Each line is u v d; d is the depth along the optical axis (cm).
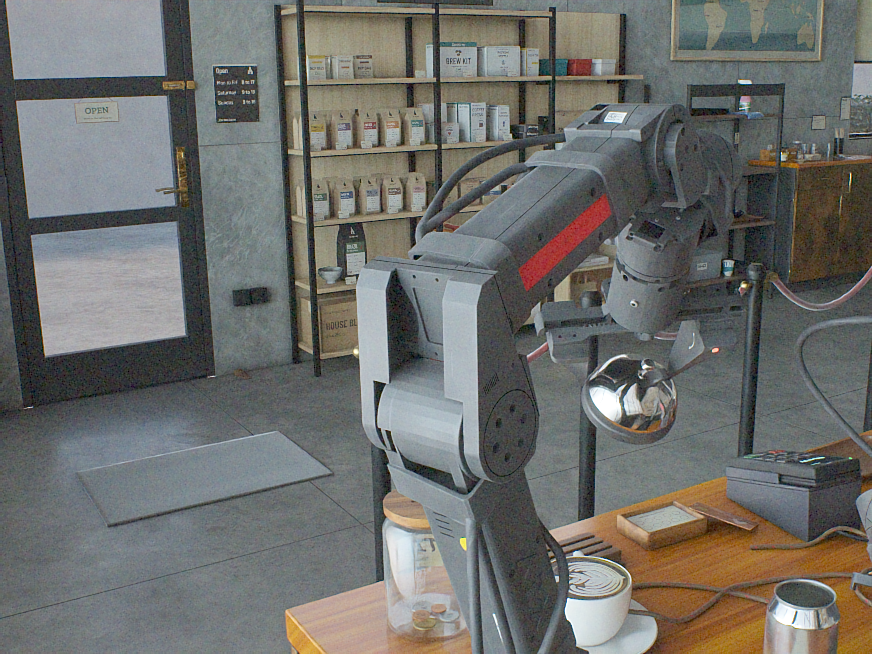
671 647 101.9
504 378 51.9
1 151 454.4
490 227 56.1
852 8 739.6
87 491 379.2
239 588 305.5
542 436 432.4
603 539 126.6
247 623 285.2
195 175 504.8
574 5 605.7
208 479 390.4
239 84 506.5
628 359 84.1
